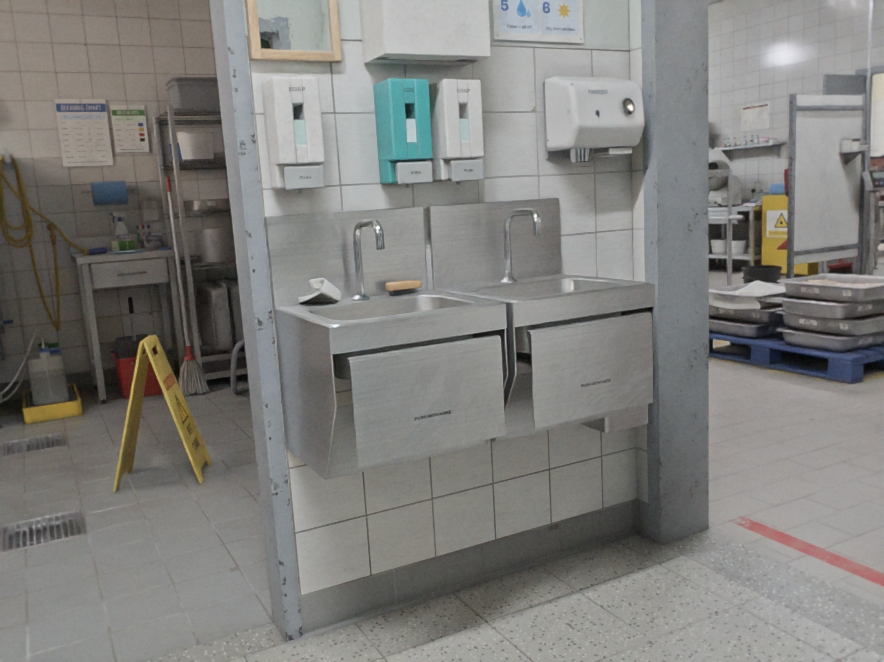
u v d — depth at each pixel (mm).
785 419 3721
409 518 2197
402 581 2212
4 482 3486
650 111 2297
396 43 1865
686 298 2424
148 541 2765
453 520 2265
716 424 3707
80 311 5232
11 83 4891
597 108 2136
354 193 2005
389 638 2062
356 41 1959
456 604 2213
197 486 3290
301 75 1906
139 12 5174
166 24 5258
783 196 8887
